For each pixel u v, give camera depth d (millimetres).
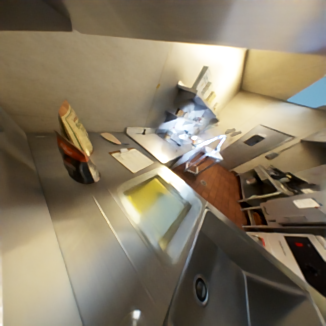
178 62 745
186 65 811
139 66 604
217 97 1766
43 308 137
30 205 232
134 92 717
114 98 663
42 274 164
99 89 570
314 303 355
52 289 165
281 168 2299
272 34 68
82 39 399
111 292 220
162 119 1227
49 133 572
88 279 223
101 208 351
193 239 381
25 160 338
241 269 548
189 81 985
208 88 1010
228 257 577
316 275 623
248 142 7571
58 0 145
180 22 91
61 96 494
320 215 893
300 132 1915
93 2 116
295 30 61
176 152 1065
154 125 1223
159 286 253
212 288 443
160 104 989
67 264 229
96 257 254
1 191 180
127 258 273
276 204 1278
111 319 196
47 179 364
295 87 1432
